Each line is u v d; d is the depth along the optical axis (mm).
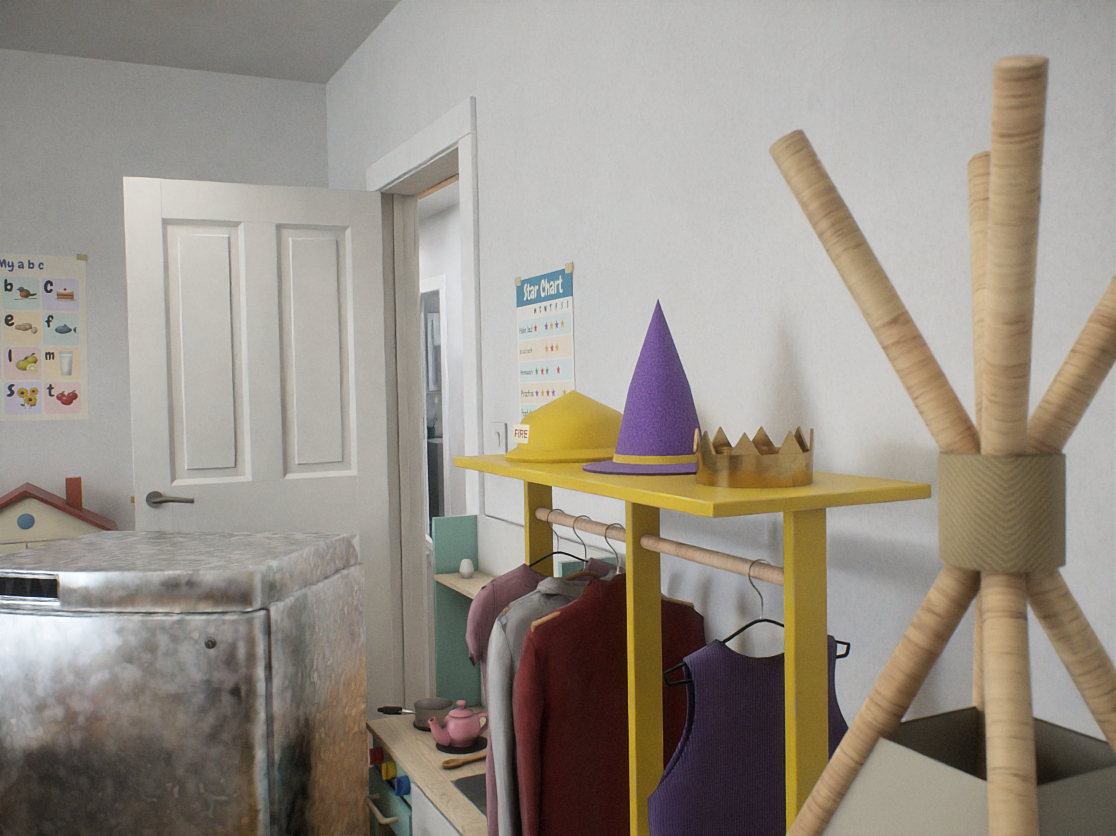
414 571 3582
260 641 2220
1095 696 540
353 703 2726
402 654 3571
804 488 1217
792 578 1181
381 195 3493
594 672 1605
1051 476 529
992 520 533
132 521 3833
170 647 2195
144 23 3377
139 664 2203
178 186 3184
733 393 1706
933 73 1299
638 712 1524
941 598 562
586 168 2145
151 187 3153
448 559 2650
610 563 1845
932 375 559
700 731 1228
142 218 3145
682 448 1457
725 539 1741
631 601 1517
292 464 3362
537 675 1534
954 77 1270
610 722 1634
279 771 2294
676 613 1651
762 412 1638
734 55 1672
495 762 1659
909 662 568
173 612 2227
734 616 1725
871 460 1422
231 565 2276
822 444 1512
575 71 2174
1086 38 1107
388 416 3525
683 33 1803
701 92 1760
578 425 1660
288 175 4050
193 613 2220
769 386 1619
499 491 2628
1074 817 506
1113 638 1103
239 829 2208
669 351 1487
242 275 3275
